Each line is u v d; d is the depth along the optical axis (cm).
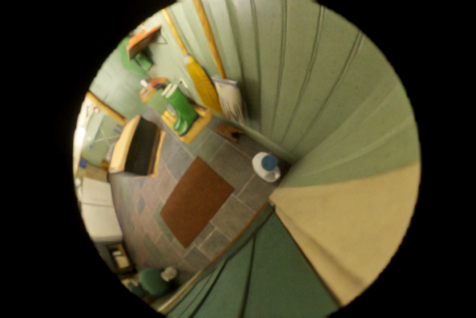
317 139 36.3
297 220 15.1
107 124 106.5
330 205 9.9
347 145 15.3
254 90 36.9
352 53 5.5
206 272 43.5
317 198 14.0
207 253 62.1
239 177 77.5
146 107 138.3
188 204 75.5
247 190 74.0
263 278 10.6
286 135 50.3
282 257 12.5
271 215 38.6
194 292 20.1
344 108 18.1
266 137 67.8
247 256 25.2
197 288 23.8
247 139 85.8
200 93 53.3
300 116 33.4
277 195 46.6
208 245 64.4
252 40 16.6
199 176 81.3
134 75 72.4
